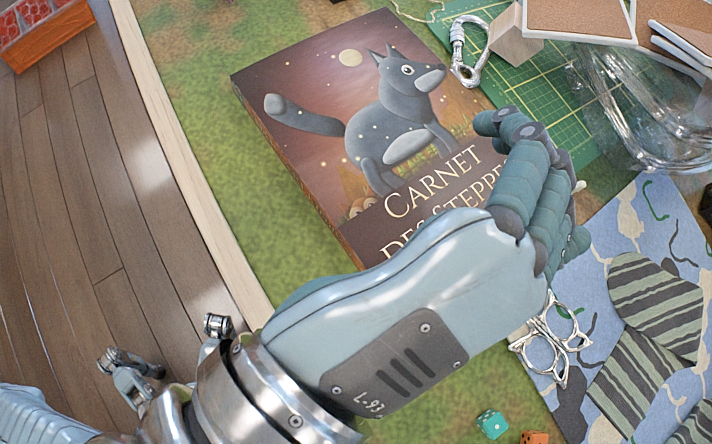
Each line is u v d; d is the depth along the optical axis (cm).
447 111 27.8
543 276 11.0
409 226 24.7
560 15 26.6
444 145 26.8
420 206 25.2
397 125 26.9
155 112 26.6
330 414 9.4
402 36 29.6
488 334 10.8
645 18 24.5
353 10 32.9
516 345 24.6
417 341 9.9
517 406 24.1
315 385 10.0
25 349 95.0
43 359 95.3
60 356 96.7
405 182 25.6
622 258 27.9
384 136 26.5
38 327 98.0
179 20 30.6
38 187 111.3
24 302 99.4
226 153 27.2
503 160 27.1
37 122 118.5
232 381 9.3
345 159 25.6
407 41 29.5
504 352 25.1
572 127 31.4
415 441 22.7
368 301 10.0
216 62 29.5
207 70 29.2
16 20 122.8
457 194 25.8
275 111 26.1
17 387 20.7
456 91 28.5
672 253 29.1
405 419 23.1
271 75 27.0
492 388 24.3
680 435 23.1
